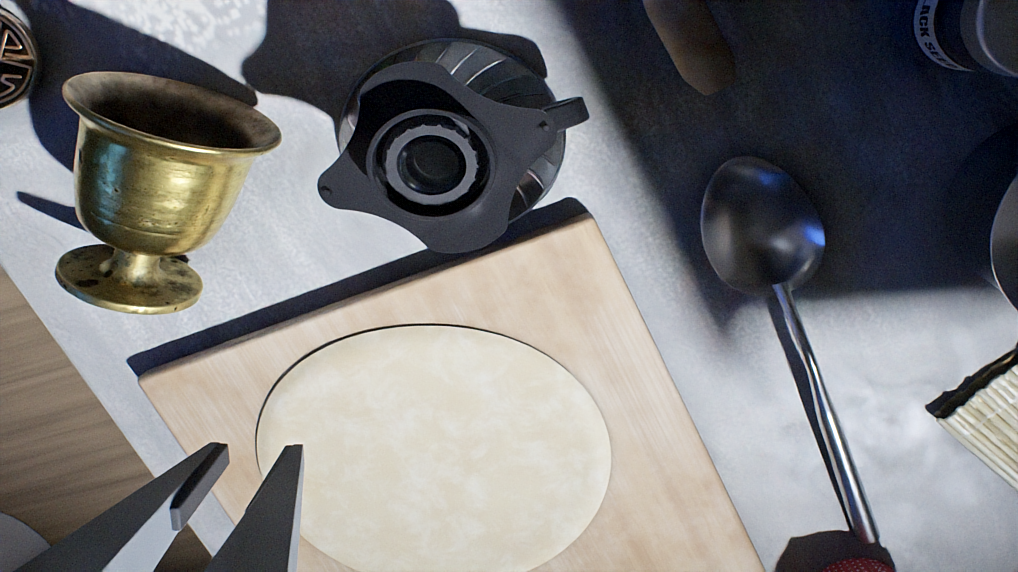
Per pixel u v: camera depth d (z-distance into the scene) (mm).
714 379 527
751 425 535
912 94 473
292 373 510
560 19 466
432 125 391
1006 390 514
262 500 192
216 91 483
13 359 725
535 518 535
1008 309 508
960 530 553
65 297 522
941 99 473
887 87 472
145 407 543
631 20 465
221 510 564
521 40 470
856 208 492
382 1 466
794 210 486
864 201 491
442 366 505
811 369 494
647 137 484
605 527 539
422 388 510
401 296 497
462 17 467
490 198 415
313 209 501
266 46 474
